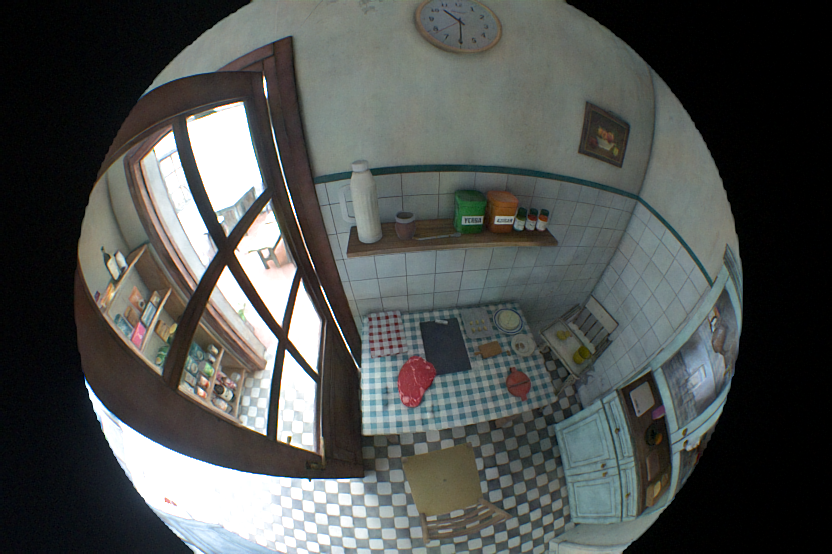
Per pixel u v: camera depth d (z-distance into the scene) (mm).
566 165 816
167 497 596
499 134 735
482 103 640
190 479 1015
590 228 1080
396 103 638
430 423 1010
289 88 512
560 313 1706
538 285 1414
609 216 1011
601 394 1370
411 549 960
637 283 1039
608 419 910
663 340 796
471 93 611
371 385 1151
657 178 667
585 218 1029
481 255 1192
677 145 364
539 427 1553
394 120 688
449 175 864
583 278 1407
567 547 551
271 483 1258
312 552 862
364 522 1124
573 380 1627
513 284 1383
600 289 1438
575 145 732
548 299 1541
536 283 1397
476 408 1045
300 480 1321
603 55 289
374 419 1030
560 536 770
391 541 1013
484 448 1504
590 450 986
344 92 581
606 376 1340
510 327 1314
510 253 1196
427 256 1170
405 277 1262
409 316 1438
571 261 1272
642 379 861
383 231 956
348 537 1018
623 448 699
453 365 1206
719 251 277
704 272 439
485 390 1104
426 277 1276
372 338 1332
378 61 504
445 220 1002
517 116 670
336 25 354
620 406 823
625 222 1036
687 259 574
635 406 756
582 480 956
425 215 997
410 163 823
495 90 594
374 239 899
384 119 681
